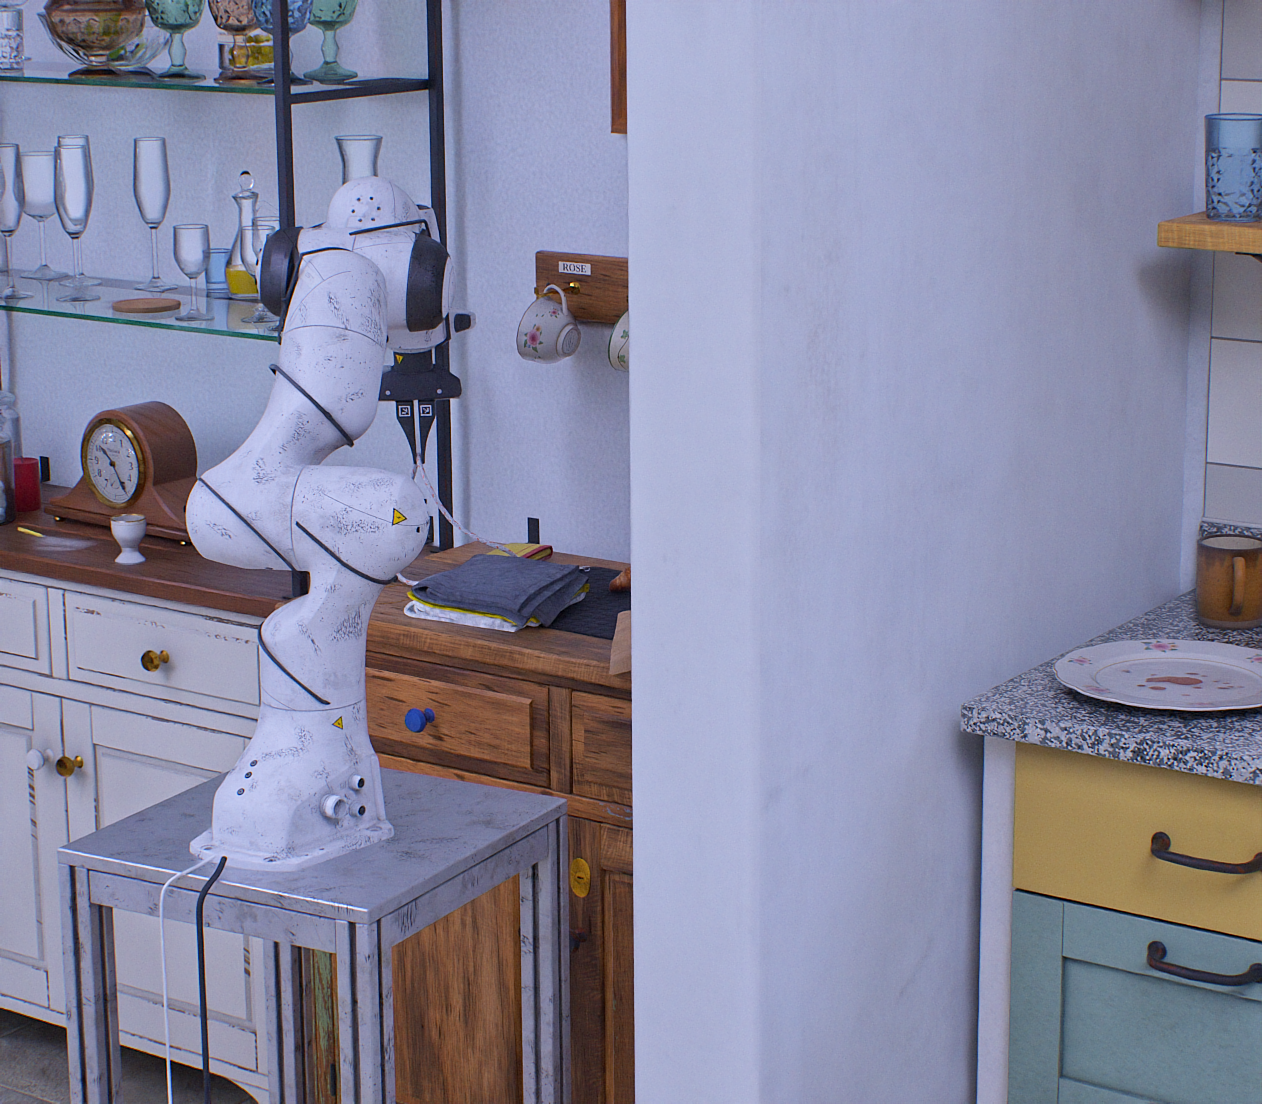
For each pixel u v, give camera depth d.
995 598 3.101
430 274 3.154
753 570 2.699
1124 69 3.199
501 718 3.582
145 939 4.145
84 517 4.268
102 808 4.154
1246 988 2.906
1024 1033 3.068
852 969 2.941
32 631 4.150
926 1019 3.091
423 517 2.981
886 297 2.828
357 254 3.088
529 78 3.914
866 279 2.792
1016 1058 3.080
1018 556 3.134
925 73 2.836
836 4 2.684
